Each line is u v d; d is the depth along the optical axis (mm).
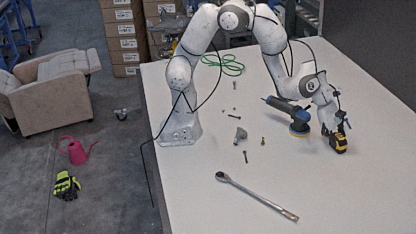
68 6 6278
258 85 2078
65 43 4817
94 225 2253
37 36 5155
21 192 2520
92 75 3966
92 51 3272
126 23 3548
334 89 1476
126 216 2306
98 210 2358
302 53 2384
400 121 1713
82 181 2594
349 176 1441
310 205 1335
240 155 1597
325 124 1512
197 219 1320
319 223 1263
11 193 2514
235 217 1316
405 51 1754
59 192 2468
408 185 1368
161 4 3528
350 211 1293
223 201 1385
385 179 1408
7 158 2852
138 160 2755
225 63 2318
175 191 1443
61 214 2338
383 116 1757
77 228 2236
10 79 3031
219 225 1291
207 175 1508
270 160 1557
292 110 1656
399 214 1256
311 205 1335
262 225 1277
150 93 2081
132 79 3822
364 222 1245
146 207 2363
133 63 3779
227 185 1453
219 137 1711
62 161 2791
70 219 2300
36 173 2686
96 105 3444
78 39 4894
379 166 1472
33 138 3064
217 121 1817
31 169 2727
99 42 4738
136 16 3628
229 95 2009
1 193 2516
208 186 1455
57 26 5433
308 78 1427
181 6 3875
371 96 1912
